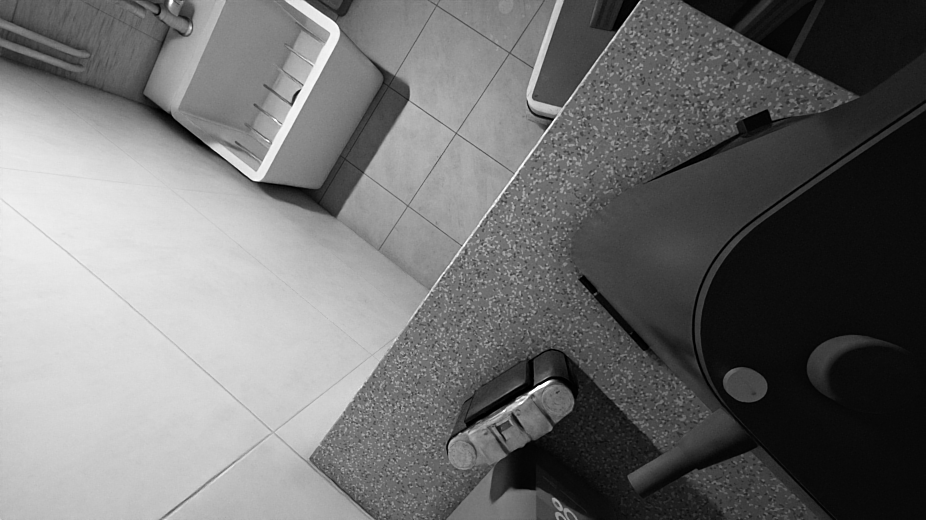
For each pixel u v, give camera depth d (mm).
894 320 72
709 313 78
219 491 380
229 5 1079
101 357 425
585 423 379
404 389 423
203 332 542
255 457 431
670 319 95
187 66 1118
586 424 379
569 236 363
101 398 389
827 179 71
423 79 1272
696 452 94
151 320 506
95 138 830
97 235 582
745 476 350
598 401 374
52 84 932
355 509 452
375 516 451
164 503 346
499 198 375
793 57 853
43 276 470
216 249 743
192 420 424
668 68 328
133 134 960
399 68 1288
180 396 440
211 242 754
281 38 1278
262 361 564
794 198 73
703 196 120
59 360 398
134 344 461
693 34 321
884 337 72
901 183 69
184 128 1227
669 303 96
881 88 90
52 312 437
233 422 452
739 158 128
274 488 415
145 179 807
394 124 1314
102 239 581
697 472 359
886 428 74
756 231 75
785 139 108
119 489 336
